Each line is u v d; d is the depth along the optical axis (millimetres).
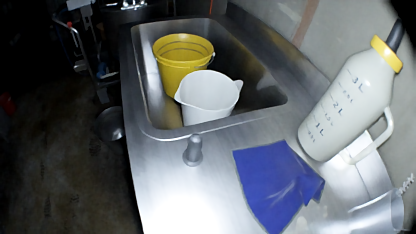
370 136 286
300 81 498
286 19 467
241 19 691
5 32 2030
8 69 2084
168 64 640
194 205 293
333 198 295
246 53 601
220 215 284
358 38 248
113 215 1048
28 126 1395
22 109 1522
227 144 363
